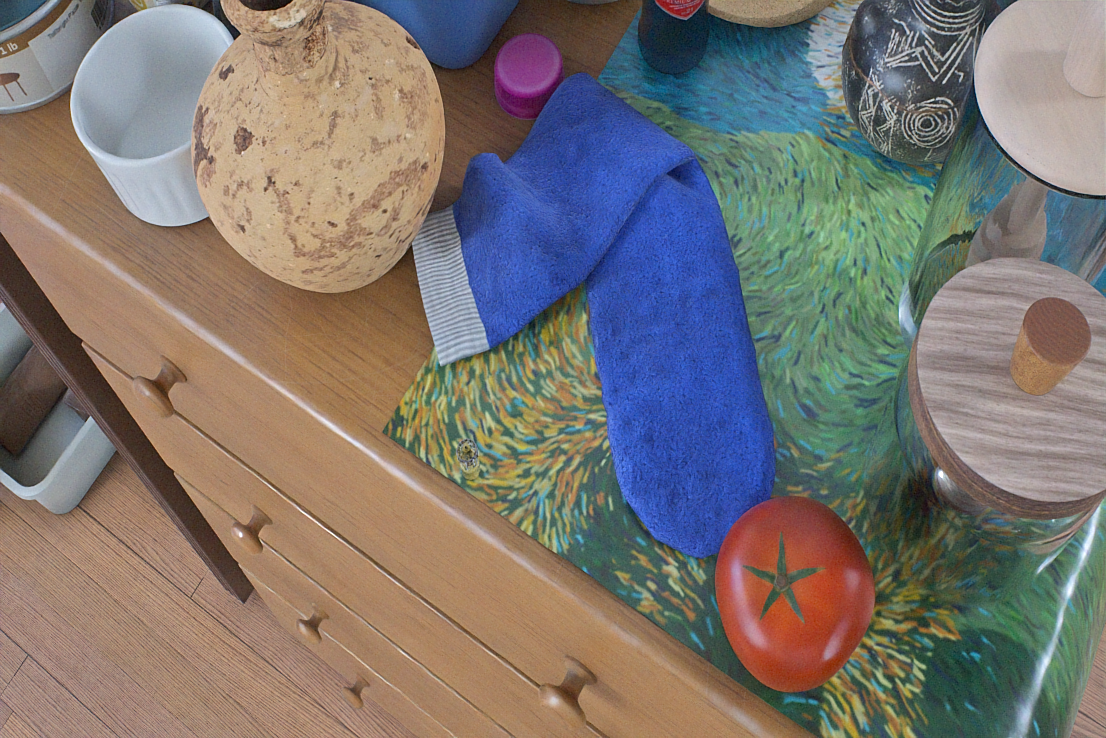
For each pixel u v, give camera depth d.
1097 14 0.356
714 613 0.461
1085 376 0.383
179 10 0.561
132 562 1.490
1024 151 0.375
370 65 0.471
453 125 0.581
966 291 0.401
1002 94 0.382
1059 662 0.446
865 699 0.441
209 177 0.468
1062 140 0.372
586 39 0.600
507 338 0.515
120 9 0.632
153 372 0.745
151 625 1.451
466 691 0.872
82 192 0.578
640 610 0.464
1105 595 0.470
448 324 0.519
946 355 0.390
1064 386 0.382
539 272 0.510
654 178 0.527
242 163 0.459
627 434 0.486
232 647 1.431
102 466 1.545
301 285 0.491
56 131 0.597
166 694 1.411
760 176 0.549
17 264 0.865
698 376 0.496
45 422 1.587
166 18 0.565
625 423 0.489
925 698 0.439
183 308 0.543
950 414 0.381
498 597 0.600
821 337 0.512
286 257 0.463
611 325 0.513
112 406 1.036
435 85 0.490
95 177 0.582
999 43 0.392
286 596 1.134
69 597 1.475
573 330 0.523
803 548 0.411
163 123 0.586
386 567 0.726
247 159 0.458
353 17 0.488
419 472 0.498
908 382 0.401
